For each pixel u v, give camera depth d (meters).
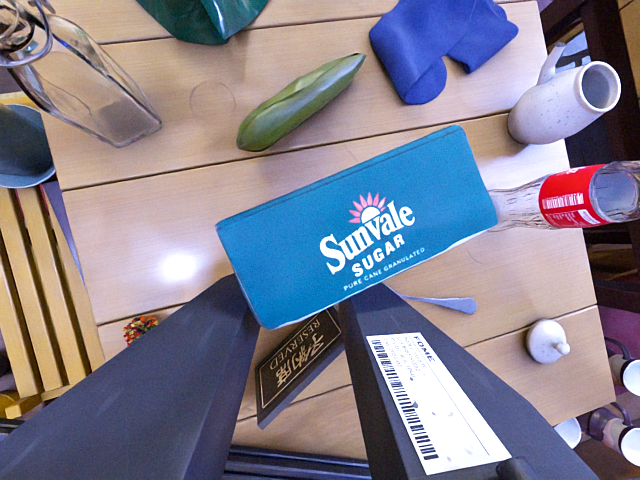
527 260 0.280
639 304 0.411
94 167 0.217
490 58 0.275
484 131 0.273
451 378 0.053
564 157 0.288
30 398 0.422
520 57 0.280
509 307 0.277
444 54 0.263
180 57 0.228
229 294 0.079
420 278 0.261
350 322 0.080
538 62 0.284
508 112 0.281
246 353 0.073
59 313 0.430
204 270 0.230
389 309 0.076
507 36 0.262
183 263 0.227
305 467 0.225
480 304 0.271
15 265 0.421
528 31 0.282
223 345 0.058
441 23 0.259
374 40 0.247
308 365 0.191
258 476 0.217
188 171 0.228
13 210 0.421
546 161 0.285
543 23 0.439
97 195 0.217
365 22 0.254
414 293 0.260
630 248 0.931
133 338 0.209
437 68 0.262
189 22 0.214
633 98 0.365
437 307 0.264
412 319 0.072
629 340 0.621
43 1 0.123
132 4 0.222
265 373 0.217
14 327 0.420
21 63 0.128
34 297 0.425
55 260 0.431
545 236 0.284
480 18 0.265
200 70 0.230
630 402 0.666
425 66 0.257
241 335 0.067
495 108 0.275
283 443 0.239
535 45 0.283
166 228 0.225
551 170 0.286
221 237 0.064
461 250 0.268
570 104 0.215
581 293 0.291
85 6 0.216
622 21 0.333
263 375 0.216
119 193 0.220
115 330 0.218
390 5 0.258
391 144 0.257
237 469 0.213
